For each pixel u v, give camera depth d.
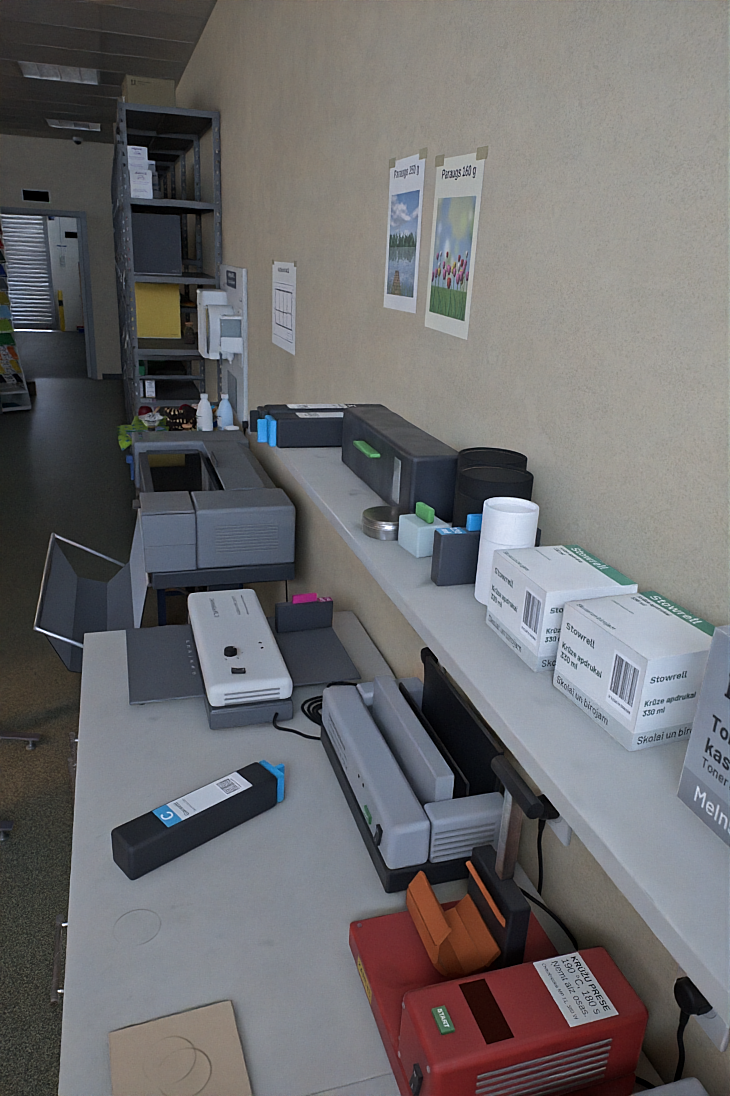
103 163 10.074
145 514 2.424
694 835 0.588
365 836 1.287
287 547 2.599
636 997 0.889
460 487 1.055
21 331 15.897
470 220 1.346
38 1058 1.872
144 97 4.372
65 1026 0.983
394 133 1.673
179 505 2.503
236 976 1.062
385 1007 0.973
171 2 3.994
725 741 0.574
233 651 1.667
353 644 1.978
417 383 1.633
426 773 1.251
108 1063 0.941
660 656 0.660
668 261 0.880
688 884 0.541
